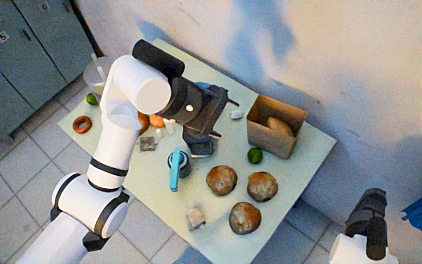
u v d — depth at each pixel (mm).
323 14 808
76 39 2087
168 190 1070
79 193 567
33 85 2006
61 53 2052
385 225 628
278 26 953
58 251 520
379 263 532
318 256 1599
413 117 833
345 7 746
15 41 1744
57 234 537
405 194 1091
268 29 992
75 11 2107
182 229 997
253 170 1084
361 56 818
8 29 1671
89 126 1216
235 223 946
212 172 1035
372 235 542
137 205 1827
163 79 504
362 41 782
